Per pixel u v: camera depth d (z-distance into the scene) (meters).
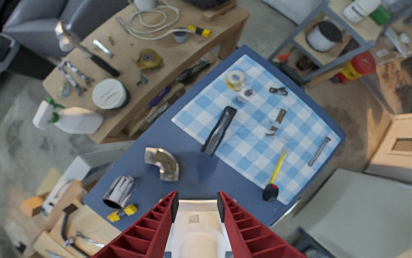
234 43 0.885
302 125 0.441
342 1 0.584
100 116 0.540
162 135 0.412
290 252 0.052
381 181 0.857
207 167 0.417
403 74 1.598
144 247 0.057
